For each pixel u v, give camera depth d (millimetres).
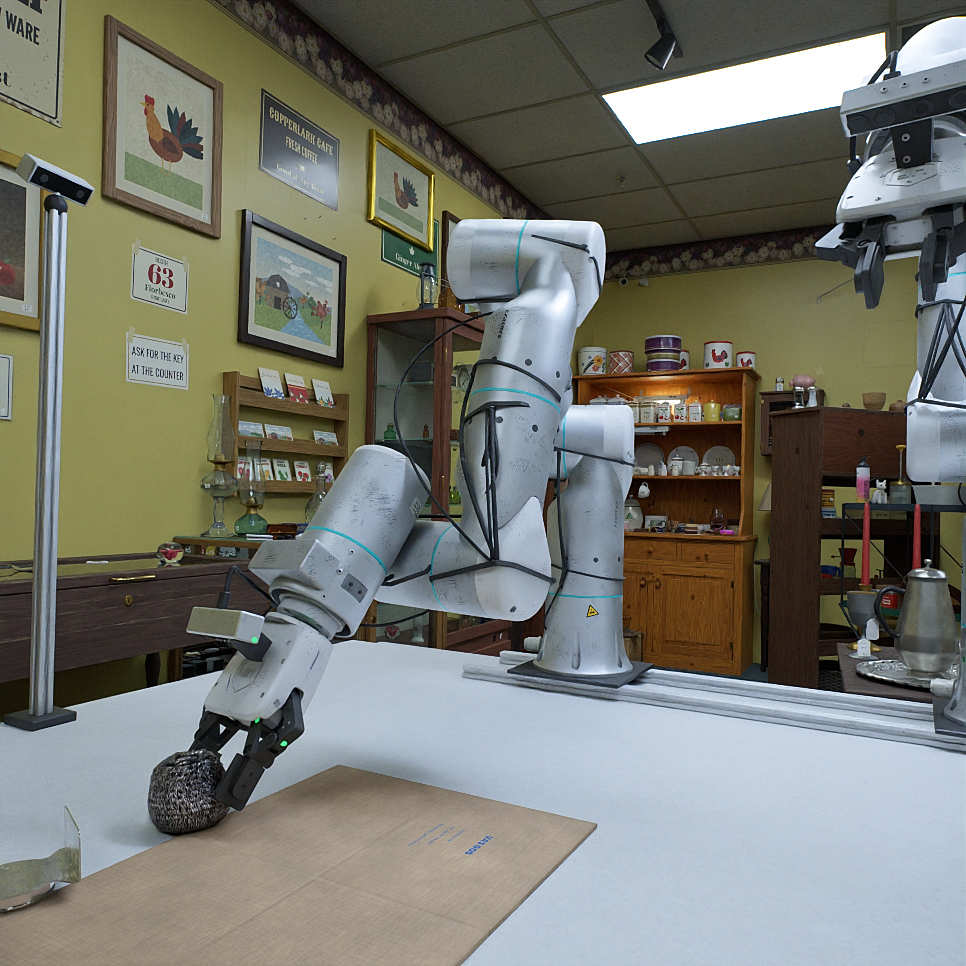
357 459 861
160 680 2554
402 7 3076
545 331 878
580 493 1245
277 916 554
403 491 847
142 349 2474
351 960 503
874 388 5181
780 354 5454
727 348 5319
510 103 3806
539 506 856
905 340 5104
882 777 877
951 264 566
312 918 552
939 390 1030
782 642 3853
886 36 3169
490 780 840
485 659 1465
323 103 3228
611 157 4379
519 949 527
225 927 538
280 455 3033
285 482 2969
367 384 3495
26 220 2133
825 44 3233
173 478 2588
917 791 836
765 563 5157
